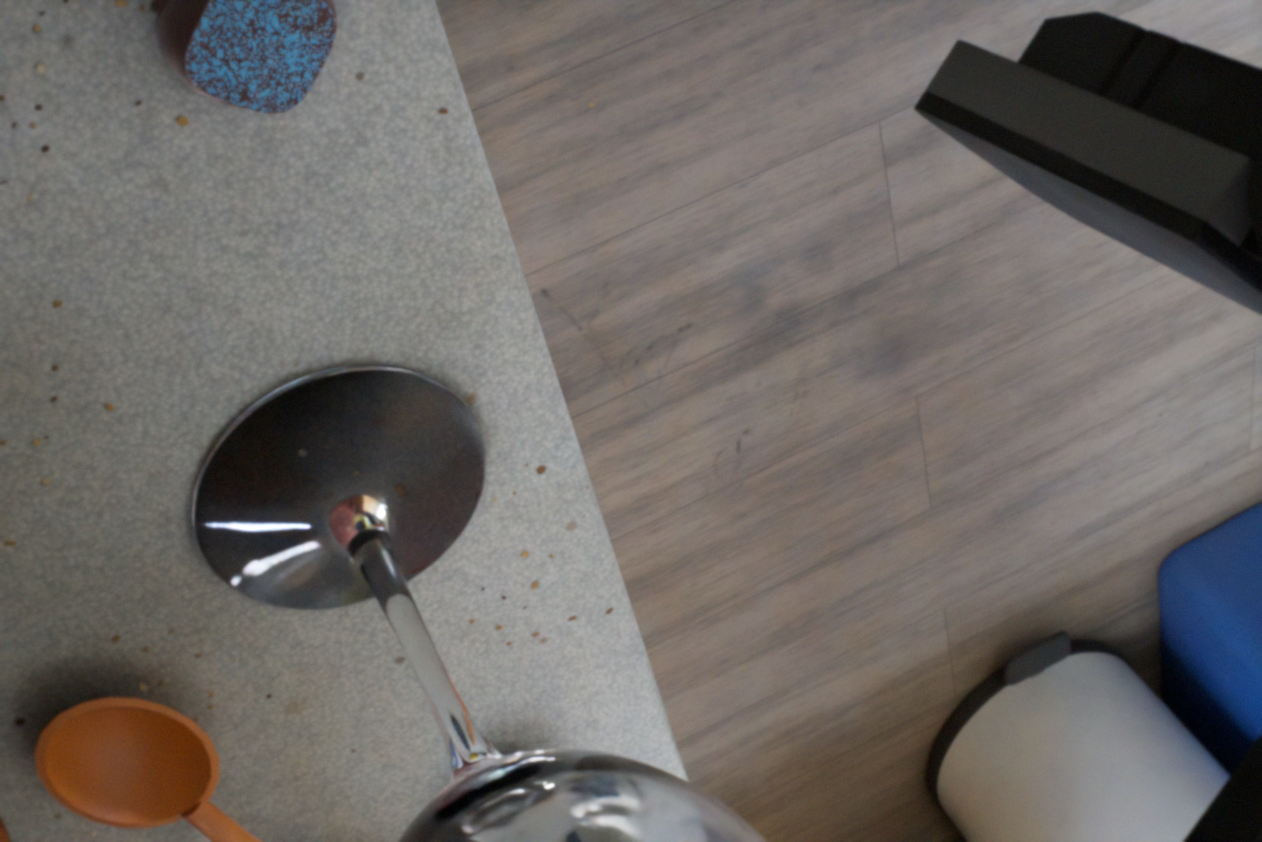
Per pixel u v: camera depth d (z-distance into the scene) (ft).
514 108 4.709
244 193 1.135
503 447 1.356
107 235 1.112
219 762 1.427
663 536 5.929
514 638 1.486
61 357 1.149
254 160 1.124
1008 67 0.441
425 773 1.540
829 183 5.323
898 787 7.448
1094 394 6.449
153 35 1.048
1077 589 7.141
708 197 5.161
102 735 1.345
